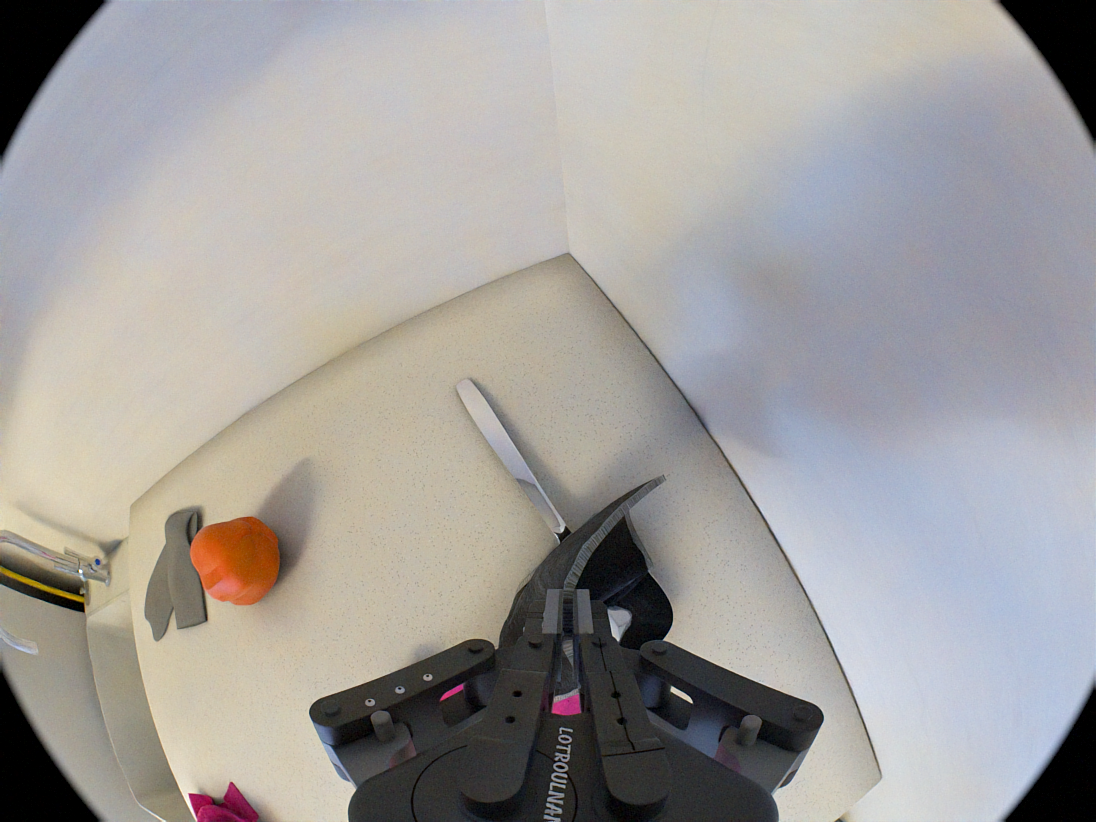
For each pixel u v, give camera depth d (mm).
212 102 98
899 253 74
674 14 87
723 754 52
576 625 109
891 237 74
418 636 214
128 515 296
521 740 52
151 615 206
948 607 77
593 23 129
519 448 274
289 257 232
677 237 194
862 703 140
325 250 247
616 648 92
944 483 81
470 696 86
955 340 64
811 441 158
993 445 56
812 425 154
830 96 63
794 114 81
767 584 206
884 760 103
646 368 295
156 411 241
